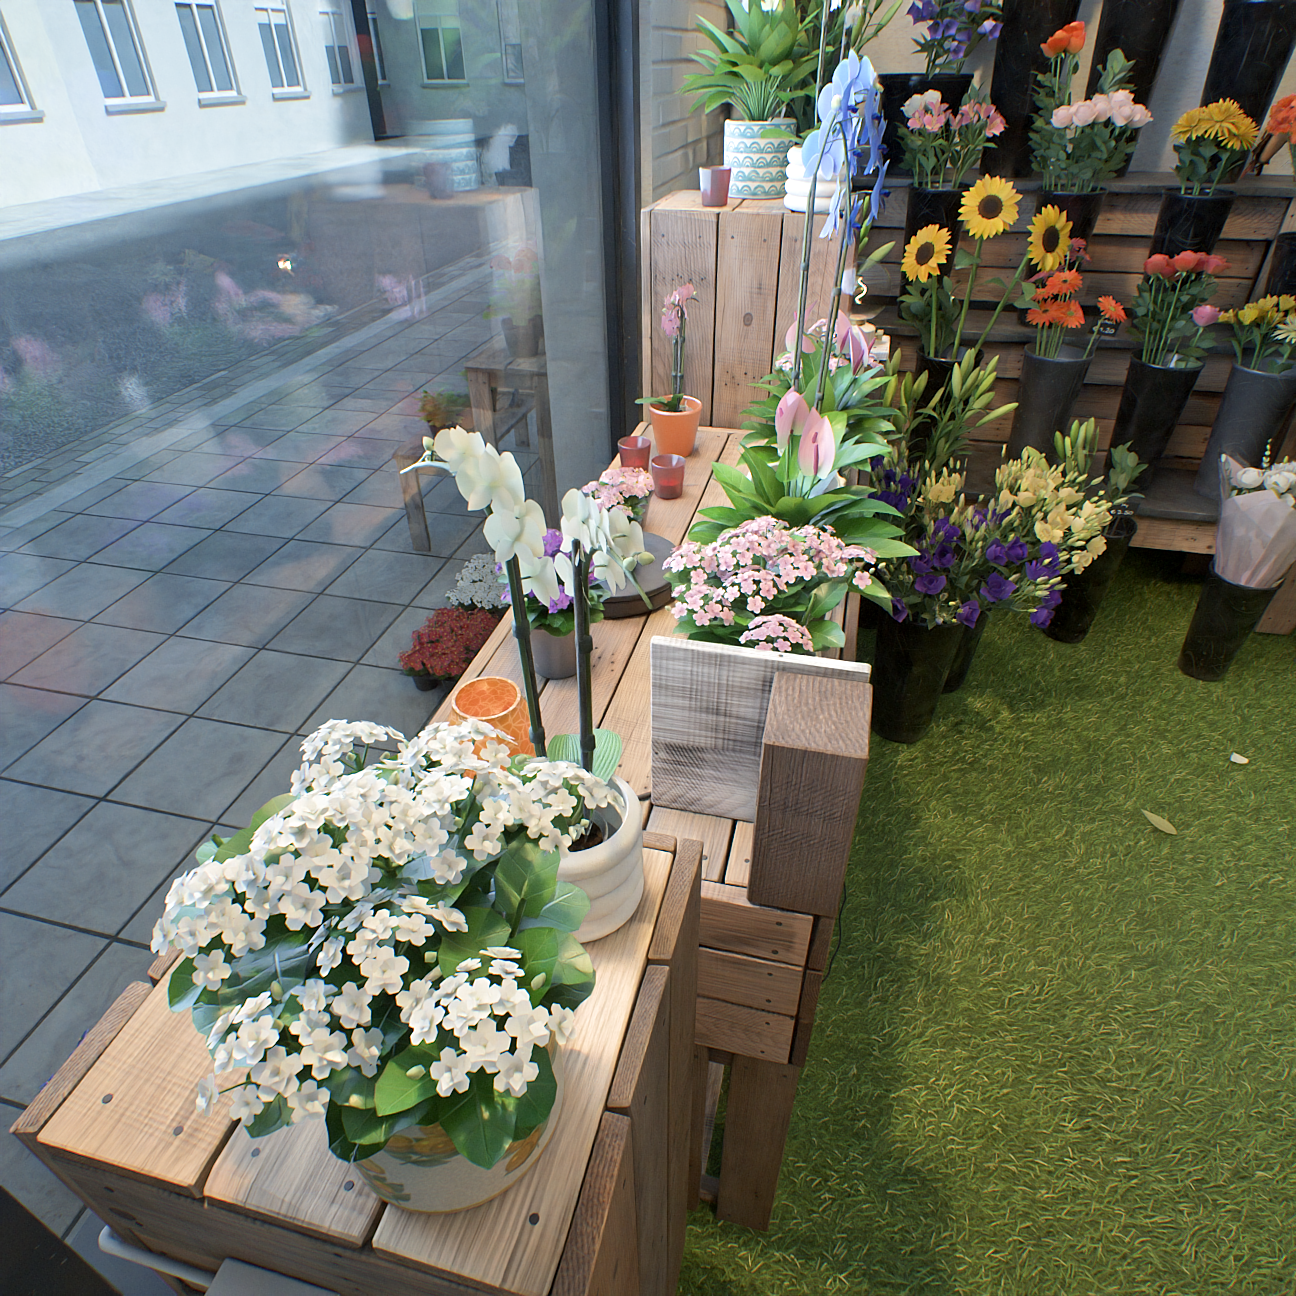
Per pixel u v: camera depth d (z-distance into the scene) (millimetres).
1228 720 2103
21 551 2885
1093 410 2498
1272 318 2147
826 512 990
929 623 1691
